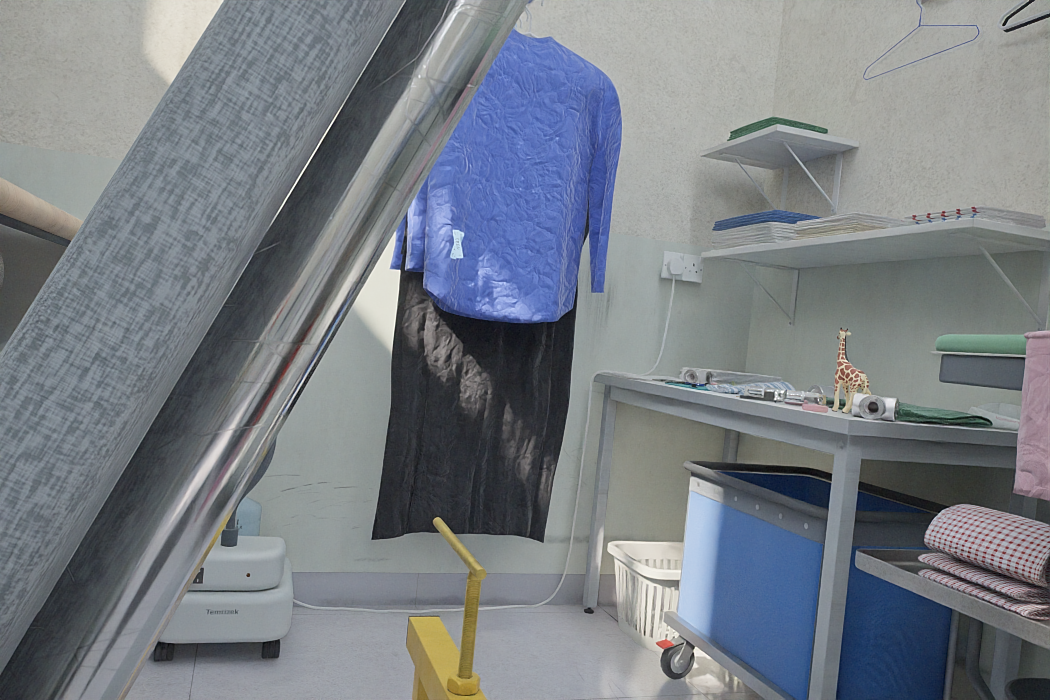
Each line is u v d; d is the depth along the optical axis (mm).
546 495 2436
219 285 136
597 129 2296
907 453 1619
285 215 167
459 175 2112
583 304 2666
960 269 2032
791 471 2310
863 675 1728
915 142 2211
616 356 2710
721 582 2016
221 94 128
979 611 1201
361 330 2450
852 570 1710
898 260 2222
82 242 125
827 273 2501
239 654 2046
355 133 165
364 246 167
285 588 2050
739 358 2854
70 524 129
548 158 2214
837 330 2435
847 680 1716
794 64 2757
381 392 2476
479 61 173
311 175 167
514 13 179
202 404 158
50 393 123
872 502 2075
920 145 2193
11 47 2141
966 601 1224
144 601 156
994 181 1961
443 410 2307
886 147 2313
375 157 165
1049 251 1804
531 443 2405
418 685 1310
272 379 162
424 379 2309
